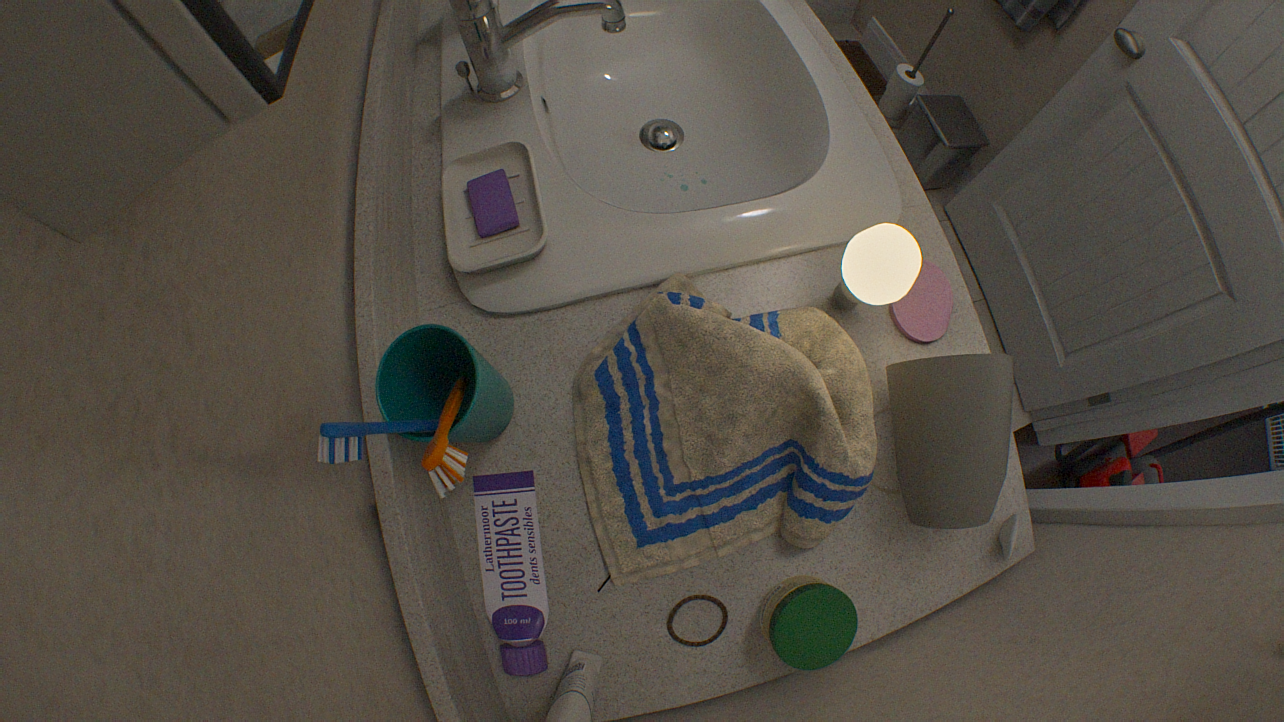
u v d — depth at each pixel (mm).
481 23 338
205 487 140
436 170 429
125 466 98
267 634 144
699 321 331
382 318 315
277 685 135
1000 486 273
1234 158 342
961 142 1131
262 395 196
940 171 1280
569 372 380
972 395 273
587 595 337
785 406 321
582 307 393
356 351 313
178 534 116
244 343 188
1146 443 1141
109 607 70
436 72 465
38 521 52
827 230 399
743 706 304
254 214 206
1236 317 425
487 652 323
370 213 323
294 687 145
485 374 288
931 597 331
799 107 482
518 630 307
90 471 80
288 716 131
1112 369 829
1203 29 289
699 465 332
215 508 142
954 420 278
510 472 360
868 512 352
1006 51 948
